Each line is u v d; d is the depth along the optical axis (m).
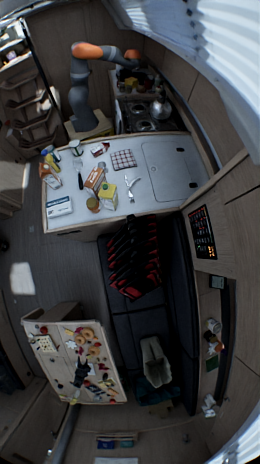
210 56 0.120
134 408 0.867
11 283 1.606
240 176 0.337
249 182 0.308
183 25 0.086
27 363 1.357
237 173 0.346
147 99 1.068
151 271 0.901
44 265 1.666
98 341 0.893
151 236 0.832
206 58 0.132
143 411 0.801
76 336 0.863
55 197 0.868
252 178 0.293
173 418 0.607
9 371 0.945
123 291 0.915
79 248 1.710
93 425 0.567
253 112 0.114
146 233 0.815
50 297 1.602
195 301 0.799
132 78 0.974
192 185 0.894
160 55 0.693
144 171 0.903
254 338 0.279
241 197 0.354
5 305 1.528
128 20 0.317
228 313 0.877
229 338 0.839
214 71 0.136
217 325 0.683
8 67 0.643
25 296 1.587
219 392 0.704
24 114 1.278
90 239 1.532
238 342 0.356
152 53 0.778
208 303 0.808
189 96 0.679
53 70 0.944
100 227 0.961
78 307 1.530
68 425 0.471
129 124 1.022
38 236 1.722
